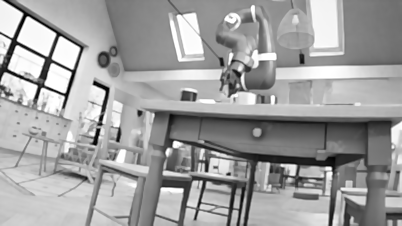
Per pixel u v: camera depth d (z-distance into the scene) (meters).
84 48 6.146
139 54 6.686
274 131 0.779
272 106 0.745
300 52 4.594
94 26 6.196
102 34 6.438
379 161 0.578
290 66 5.026
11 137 3.961
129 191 2.973
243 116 0.805
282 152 0.966
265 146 0.802
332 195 1.819
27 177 2.204
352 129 0.669
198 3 5.397
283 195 5.133
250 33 5.147
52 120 4.771
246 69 1.145
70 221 1.359
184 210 1.324
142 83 7.864
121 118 1.592
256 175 6.108
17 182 1.880
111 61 6.713
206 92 7.695
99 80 6.429
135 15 6.254
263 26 1.441
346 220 0.945
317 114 0.672
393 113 0.569
